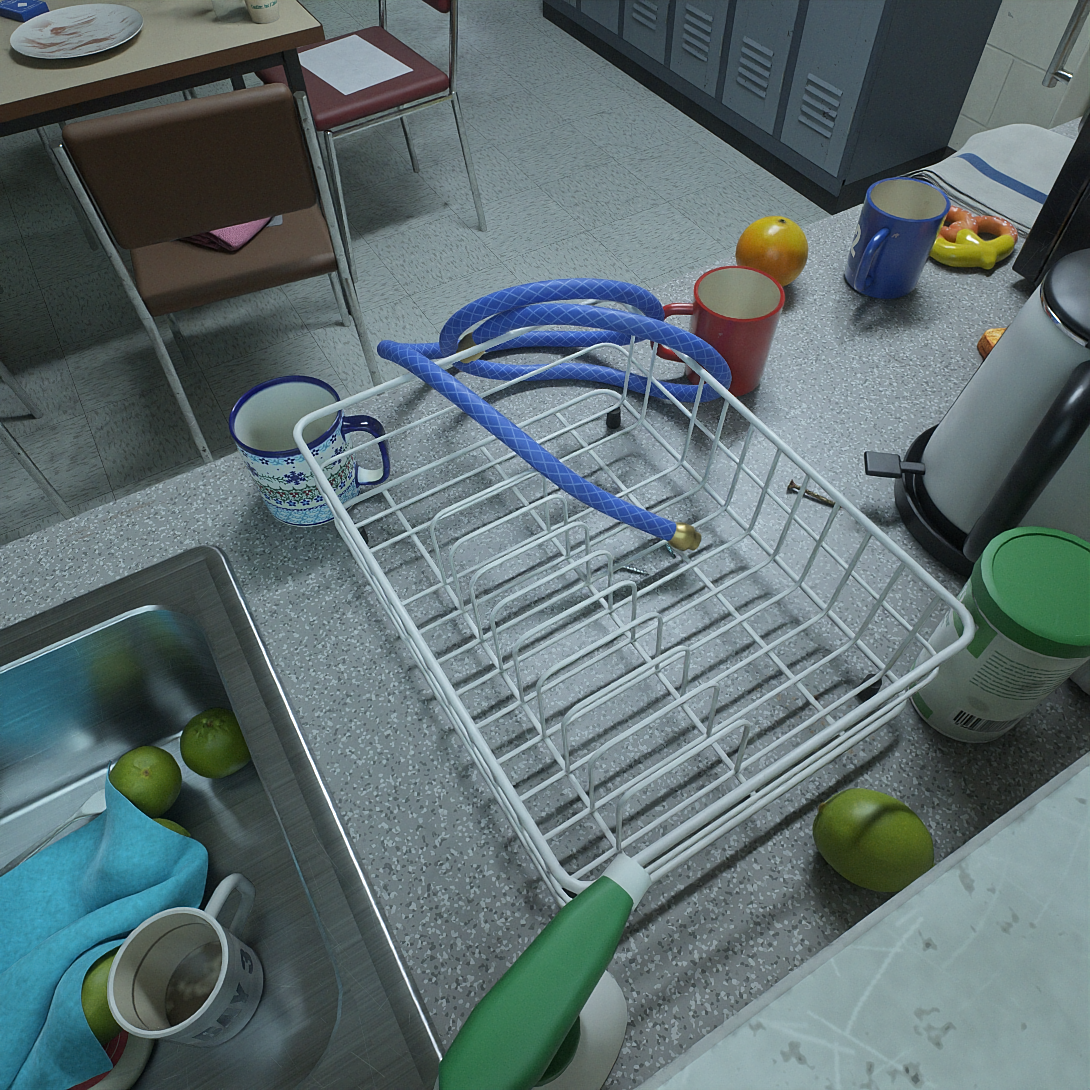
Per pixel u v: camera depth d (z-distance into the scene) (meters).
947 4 2.198
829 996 0.219
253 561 0.689
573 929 0.269
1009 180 1.009
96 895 0.664
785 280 0.862
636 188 2.692
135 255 1.705
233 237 1.682
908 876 0.486
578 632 0.642
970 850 0.242
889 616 0.646
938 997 0.219
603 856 0.517
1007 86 2.386
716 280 0.771
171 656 0.709
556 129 2.934
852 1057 0.211
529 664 0.626
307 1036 0.628
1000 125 2.452
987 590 0.482
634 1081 0.465
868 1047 0.212
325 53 2.257
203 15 1.766
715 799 0.561
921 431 0.765
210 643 0.640
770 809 0.557
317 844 0.545
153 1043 0.622
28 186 2.765
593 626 0.645
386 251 2.505
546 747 0.586
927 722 0.589
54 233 2.594
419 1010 0.485
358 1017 0.485
